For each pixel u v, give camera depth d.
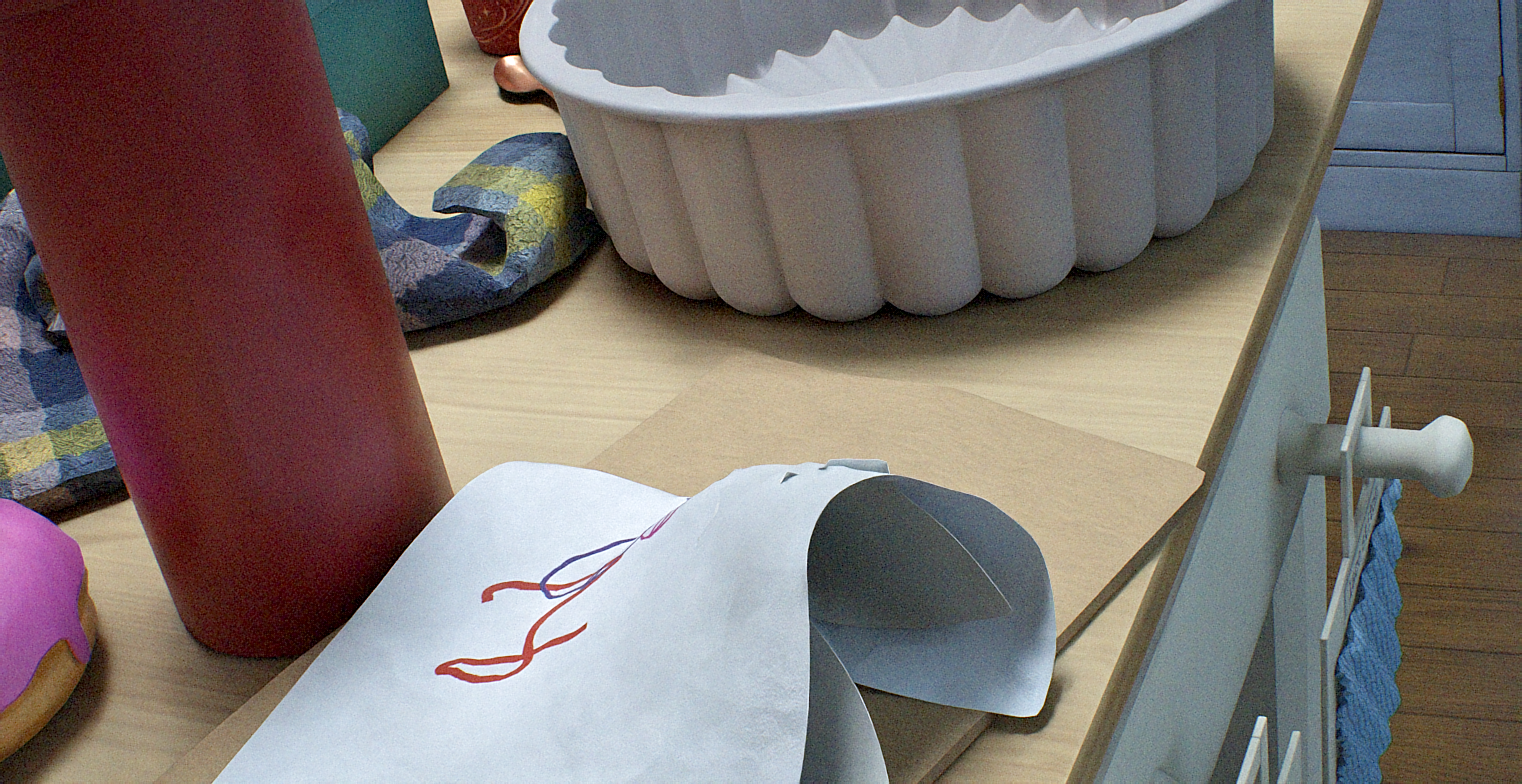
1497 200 2.074
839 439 0.491
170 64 0.396
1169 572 0.447
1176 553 0.452
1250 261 0.546
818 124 0.514
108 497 0.553
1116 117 0.521
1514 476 1.727
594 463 0.510
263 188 0.419
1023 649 0.408
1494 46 1.983
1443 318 1.978
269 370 0.433
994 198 0.524
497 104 0.758
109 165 0.402
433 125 0.753
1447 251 2.092
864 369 0.534
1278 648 0.796
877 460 0.391
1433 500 1.723
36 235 0.425
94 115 0.397
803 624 0.352
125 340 0.425
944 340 0.540
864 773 0.362
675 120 0.523
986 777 0.390
